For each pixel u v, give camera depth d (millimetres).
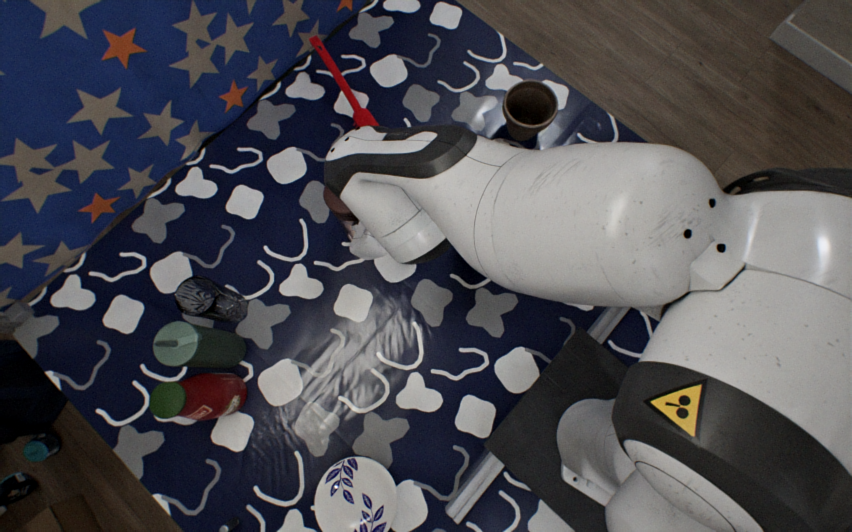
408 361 864
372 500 795
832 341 186
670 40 2070
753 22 2098
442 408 843
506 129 990
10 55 599
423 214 505
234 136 982
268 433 830
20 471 1602
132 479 1597
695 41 2070
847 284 196
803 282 202
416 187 360
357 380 855
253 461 818
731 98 1996
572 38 2070
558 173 255
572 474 773
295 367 860
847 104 1991
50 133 705
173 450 822
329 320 883
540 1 2121
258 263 911
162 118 846
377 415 839
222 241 922
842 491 174
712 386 193
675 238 215
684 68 2033
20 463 1608
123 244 919
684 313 231
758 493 176
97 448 1622
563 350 835
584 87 2006
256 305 890
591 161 243
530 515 799
